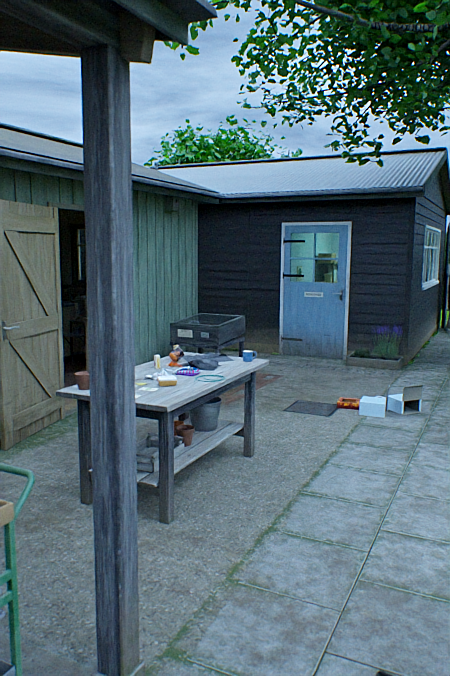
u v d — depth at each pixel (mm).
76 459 4603
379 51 7309
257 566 3059
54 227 5374
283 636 2504
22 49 2053
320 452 4799
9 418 4802
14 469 2028
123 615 2126
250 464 4519
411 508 3759
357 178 8857
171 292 7562
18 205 4836
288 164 10920
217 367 4370
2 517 1837
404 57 6960
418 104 6253
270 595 2802
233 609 2691
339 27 7373
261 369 8153
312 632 2532
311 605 2725
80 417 3705
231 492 3993
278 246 9151
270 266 9250
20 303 4923
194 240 7997
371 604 2734
